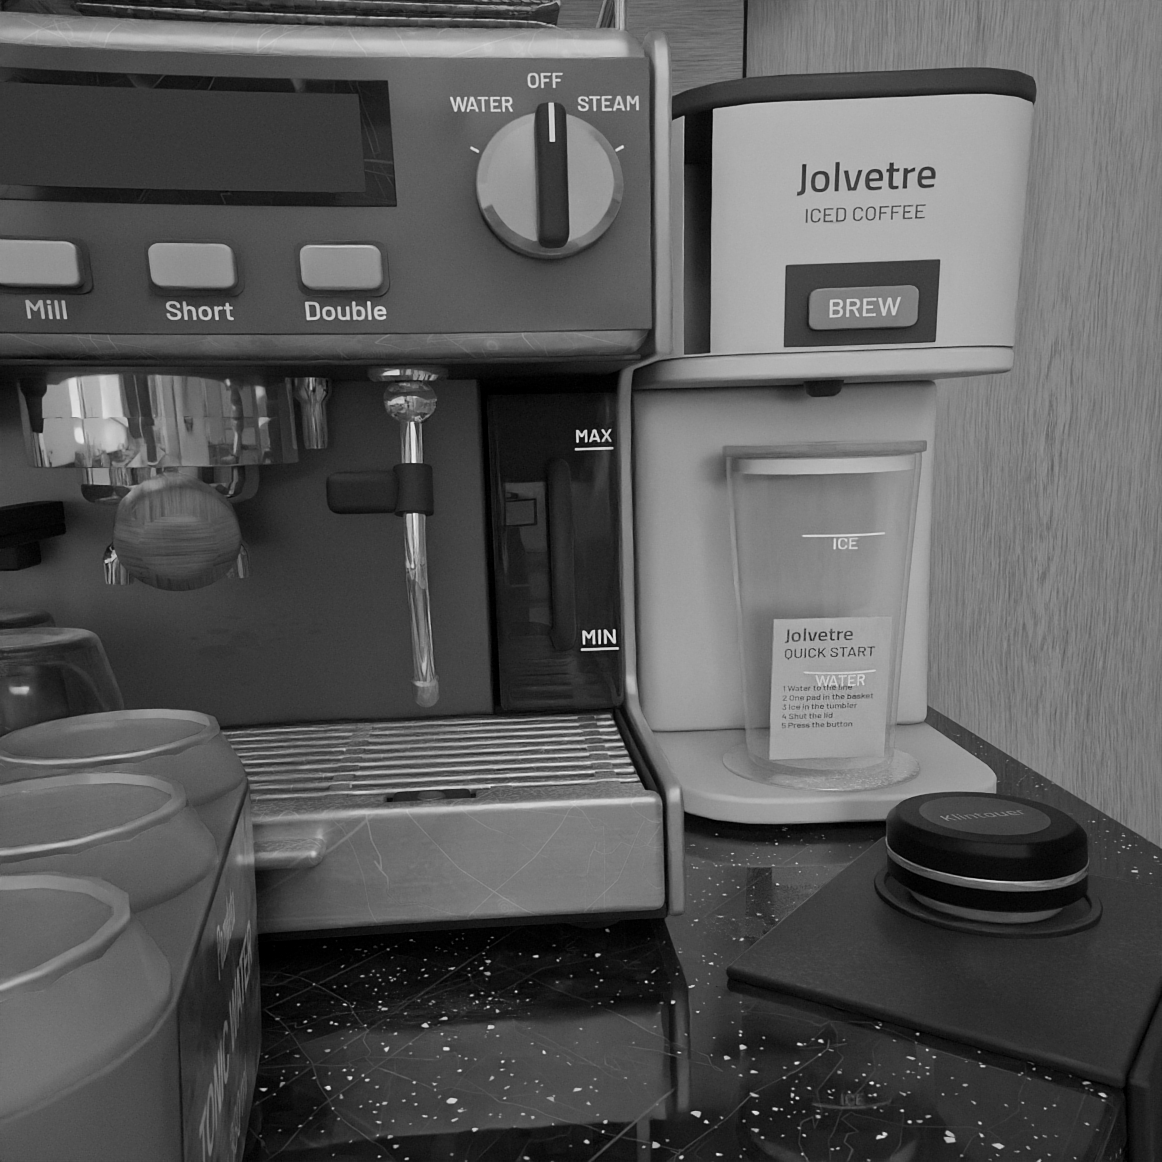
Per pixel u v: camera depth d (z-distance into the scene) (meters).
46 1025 0.187
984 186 0.507
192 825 0.271
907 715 0.665
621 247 0.395
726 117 0.499
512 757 0.479
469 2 0.418
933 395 0.639
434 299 0.393
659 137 0.391
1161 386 0.826
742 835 0.547
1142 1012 0.381
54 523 0.514
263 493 0.528
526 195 0.379
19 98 0.376
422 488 0.420
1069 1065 0.353
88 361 0.395
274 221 0.386
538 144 0.363
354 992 0.408
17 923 0.212
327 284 0.385
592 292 0.396
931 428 0.641
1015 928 0.438
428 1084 0.352
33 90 0.376
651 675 0.654
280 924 0.414
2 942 0.204
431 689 0.443
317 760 0.486
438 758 0.478
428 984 0.411
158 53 0.377
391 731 0.525
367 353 0.400
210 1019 0.249
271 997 0.407
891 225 0.505
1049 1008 0.382
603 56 0.386
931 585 0.838
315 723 0.541
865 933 0.433
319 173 0.384
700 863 0.513
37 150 0.379
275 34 0.381
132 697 0.539
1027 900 0.432
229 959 0.282
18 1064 0.183
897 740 0.638
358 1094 0.349
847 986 0.394
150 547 0.332
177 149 0.381
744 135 0.498
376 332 0.394
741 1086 0.347
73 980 0.192
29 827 0.262
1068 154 0.798
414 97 0.383
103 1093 0.191
